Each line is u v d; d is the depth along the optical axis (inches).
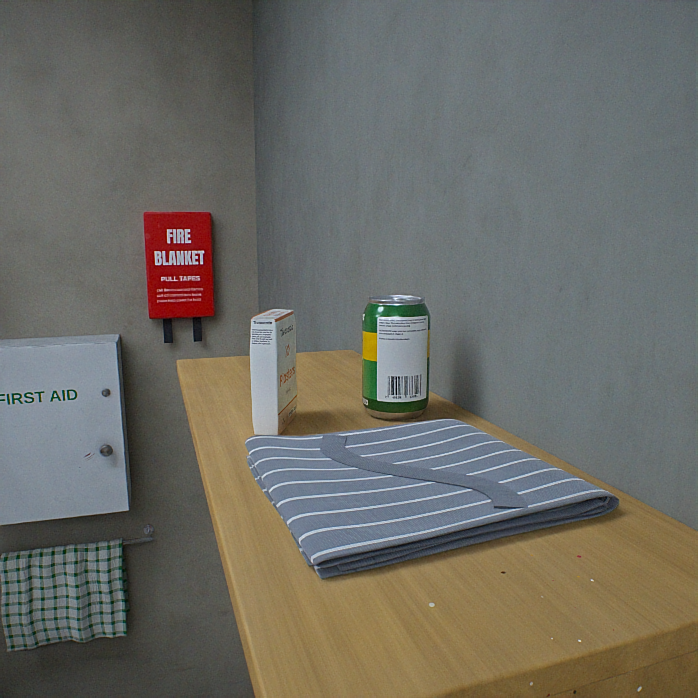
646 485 15.30
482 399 23.01
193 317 66.35
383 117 30.73
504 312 21.23
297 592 11.51
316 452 18.00
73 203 61.79
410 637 10.15
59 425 59.43
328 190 40.68
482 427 21.83
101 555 65.64
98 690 71.33
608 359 16.41
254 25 63.16
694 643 10.51
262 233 64.78
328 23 38.59
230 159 65.94
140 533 69.78
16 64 57.95
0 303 61.19
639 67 14.64
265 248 63.60
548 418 19.14
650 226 14.71
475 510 13.99
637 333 15.34
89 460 60.90
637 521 14.31
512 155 20.15
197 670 74.93
